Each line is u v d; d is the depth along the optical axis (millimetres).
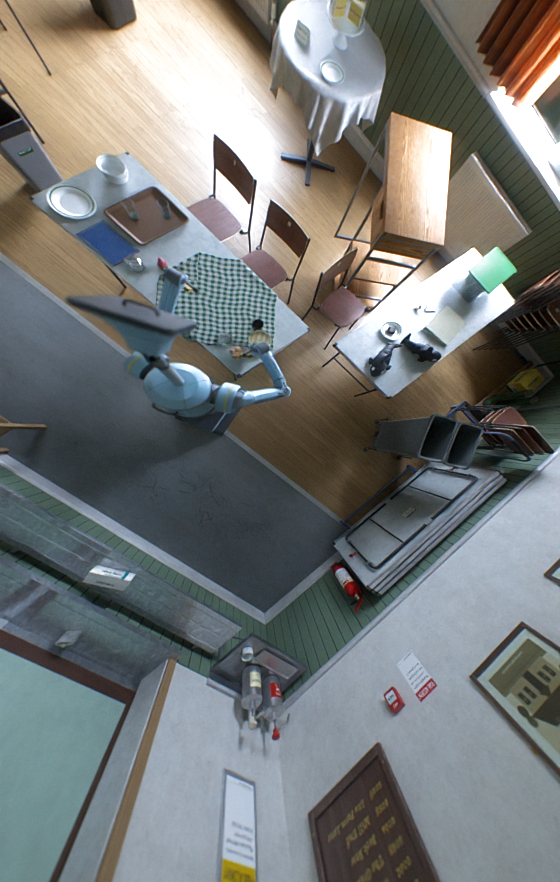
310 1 1601
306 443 2538
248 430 2401
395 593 1866
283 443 2484
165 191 1484
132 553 2015
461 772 1019
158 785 1015
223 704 1478
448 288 1954
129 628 1433
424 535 1940
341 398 2594
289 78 1668
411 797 1041
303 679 1731
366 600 1964
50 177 1855
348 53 1677
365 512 2733
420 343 1843
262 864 1025
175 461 2271
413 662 1435
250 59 2218
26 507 1373
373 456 2715
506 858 824
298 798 1243
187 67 2113
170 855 889
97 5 1886
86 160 1994
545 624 1242
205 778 1134
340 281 2278
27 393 1996
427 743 1142
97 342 2082
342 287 2263
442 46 1693
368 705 1392
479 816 915
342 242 2501
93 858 803
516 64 1538
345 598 2103
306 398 2511
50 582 1354
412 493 2510
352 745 1290
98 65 1976
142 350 660
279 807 1231
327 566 2567
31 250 1949
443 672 1320
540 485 1913
